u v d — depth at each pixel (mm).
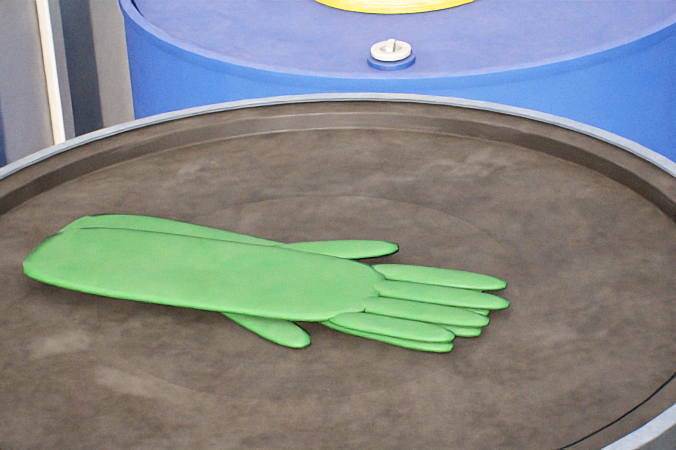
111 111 2207
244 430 1215
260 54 1778
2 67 1845
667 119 1786
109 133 1584
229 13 1874
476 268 1376
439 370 1258
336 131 1602
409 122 1592
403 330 1284
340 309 1312
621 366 1256
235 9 1882
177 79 1786
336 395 1239
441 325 1298
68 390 1268
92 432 1222
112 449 1204
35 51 1940
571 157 1524
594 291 1344
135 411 1241
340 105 1612
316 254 1382
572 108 1710
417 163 1539
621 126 1745
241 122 1599
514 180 1503
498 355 1276
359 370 1264
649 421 1172
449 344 1278
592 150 1509
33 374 1288
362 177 1523
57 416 1241
